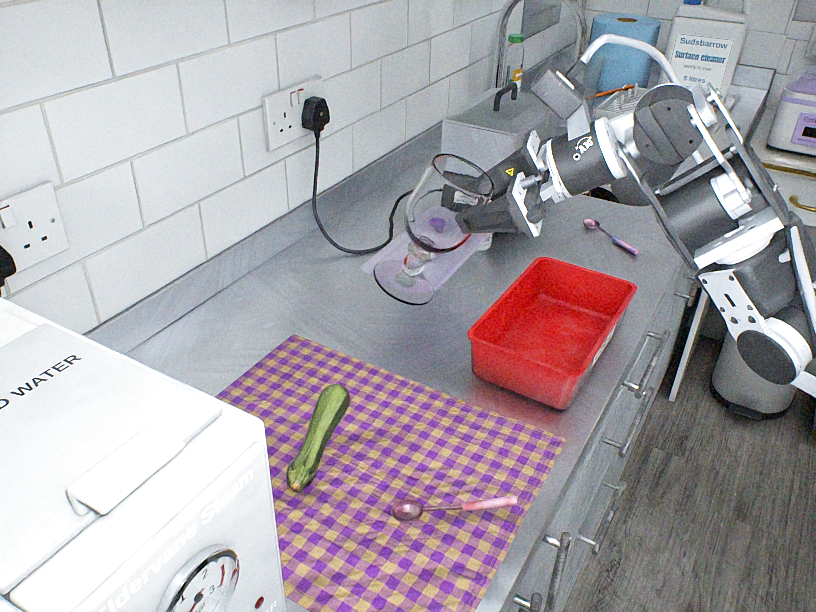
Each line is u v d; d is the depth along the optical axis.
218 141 1.013
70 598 0.298
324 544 0.715
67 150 0.805
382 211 1.363
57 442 0.360
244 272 1.147
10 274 0.754
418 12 1.392
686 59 1.938
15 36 0.715
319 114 1.153
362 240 1.262
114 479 0.318
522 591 0.906
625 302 0.981
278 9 1.040
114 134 0.855
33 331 0.439
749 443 2.119
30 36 0.729
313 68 1.154
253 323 1.039
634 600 1.669
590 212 1.379
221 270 1.095
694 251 0.625
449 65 1.578
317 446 0.797
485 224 0.643
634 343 1.018
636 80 2.035
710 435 2.145
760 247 0.590
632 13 2.207
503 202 0.608
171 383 0.401
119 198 0.890
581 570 1.735
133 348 0.982
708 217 0.586
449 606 0.660
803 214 1.805
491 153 1.210
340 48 1.203
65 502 0.328
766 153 1.808
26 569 0.299
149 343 0.993
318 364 0.960
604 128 0.600
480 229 0.642
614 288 1.039
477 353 0.914
